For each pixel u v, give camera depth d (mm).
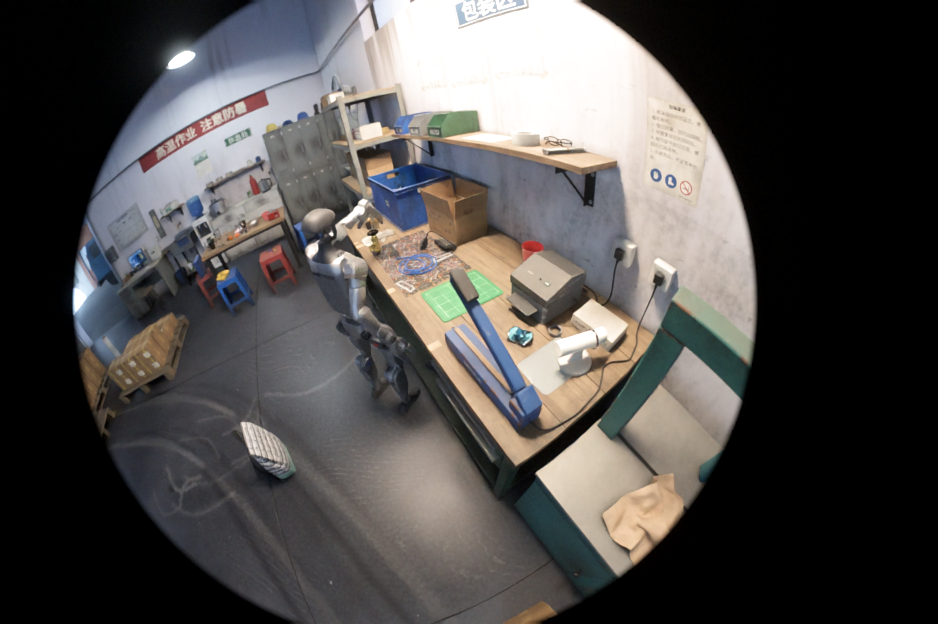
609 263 952
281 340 2495
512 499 1200
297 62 3279
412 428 1655
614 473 600
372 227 1889
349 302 1178
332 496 1364
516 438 706
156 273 3905
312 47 3211
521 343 948
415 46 1312
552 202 1109
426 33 1152
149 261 3743
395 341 1257
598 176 822
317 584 925
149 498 1221
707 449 495
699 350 345
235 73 2898
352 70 2385
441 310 1156
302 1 2538
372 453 1562
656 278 702
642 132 565
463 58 1066
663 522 372
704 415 623
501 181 1363
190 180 3524
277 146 3665
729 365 275
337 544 1127
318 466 1526
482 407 806
